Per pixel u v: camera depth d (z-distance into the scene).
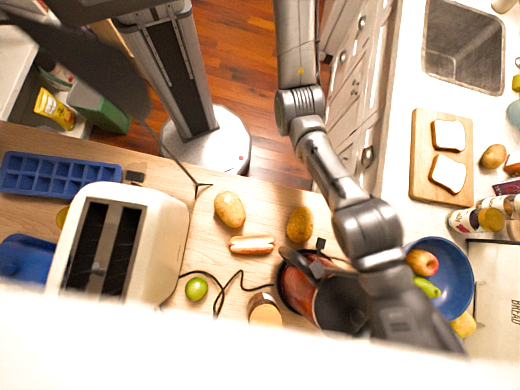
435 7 0.791
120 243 0.359
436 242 0.576
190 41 0.684
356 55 1.160
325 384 0.072
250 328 0.087
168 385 0.066
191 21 0.635
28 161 0.489
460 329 0.529
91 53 0.143
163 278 0.407
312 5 0.361
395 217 0.248
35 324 0.063
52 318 0.065
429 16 0.821
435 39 0.894
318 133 0.388
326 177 0.327
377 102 0.820
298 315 0.548
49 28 0.131
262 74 1.643
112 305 0.082
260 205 0.575
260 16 1.713
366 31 1.112
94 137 1.412
